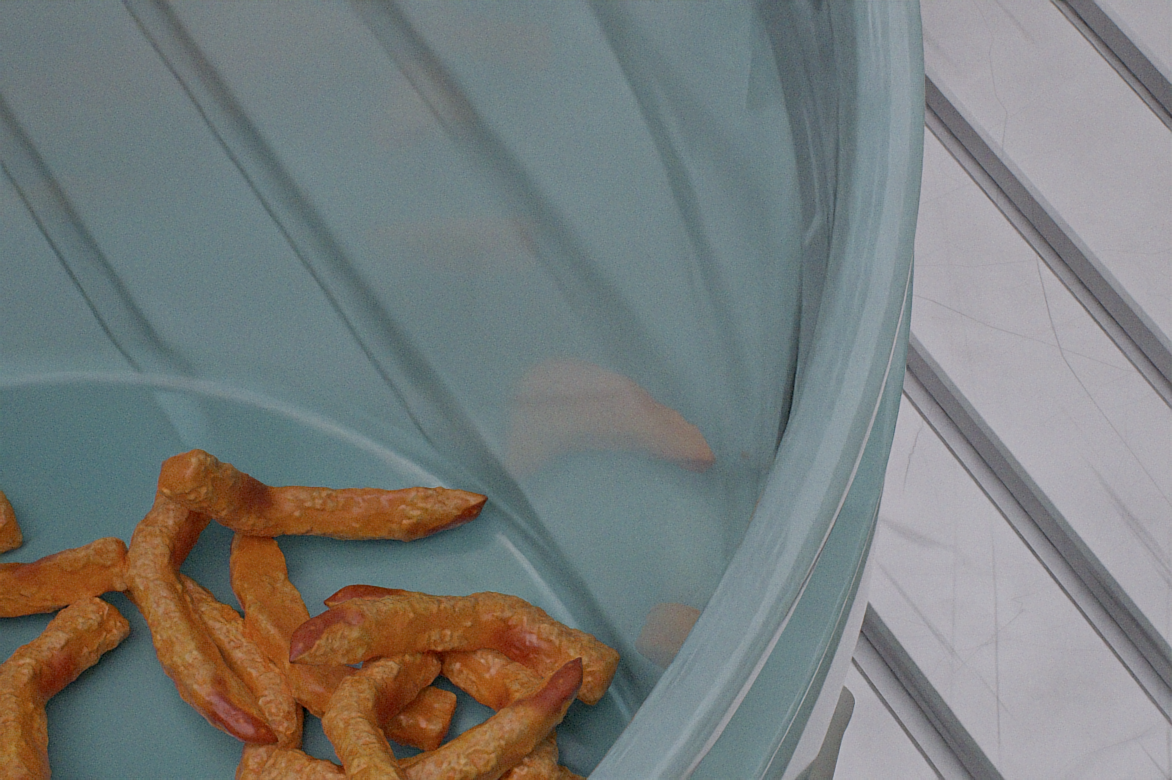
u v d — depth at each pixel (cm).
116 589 57.0
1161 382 62.9
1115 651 58.3
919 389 62.9
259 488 57.3
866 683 57.8
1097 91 65.7
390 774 52.0
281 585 57.1
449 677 56.3
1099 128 65.1
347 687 54.1
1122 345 63.4
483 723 53.8
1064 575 60.4
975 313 62.5
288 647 55.9
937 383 62.0
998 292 62.8
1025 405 61.2
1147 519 59.7
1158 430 60.9
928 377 62.3
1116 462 60.5
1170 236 63.5
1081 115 65.3
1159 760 56.8
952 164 64.7
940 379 61.8
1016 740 57.1
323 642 53.9
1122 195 64.1
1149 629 58.5
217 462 56.2
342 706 53.7
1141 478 60.3
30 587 56.9
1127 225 63.7
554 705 53.6
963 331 62.3
